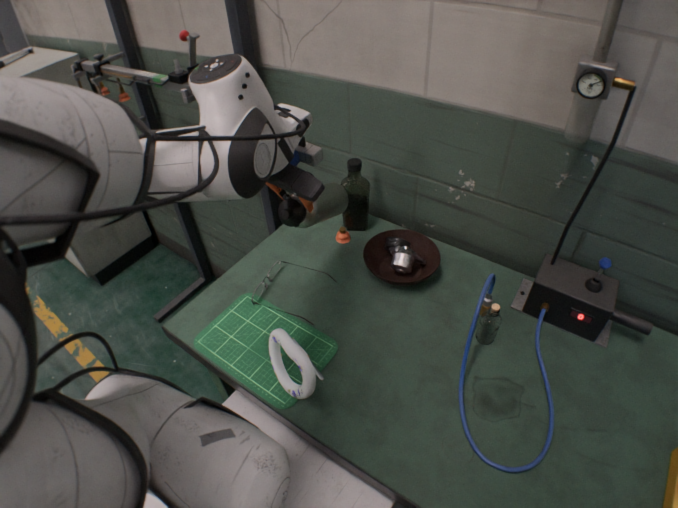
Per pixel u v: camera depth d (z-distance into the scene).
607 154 0.623
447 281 0.926
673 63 0.550
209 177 0.316
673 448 0.598
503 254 0.972
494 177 0.868
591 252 0.826
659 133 0.620
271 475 0.361
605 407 0.671
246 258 1.016
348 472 0.691
